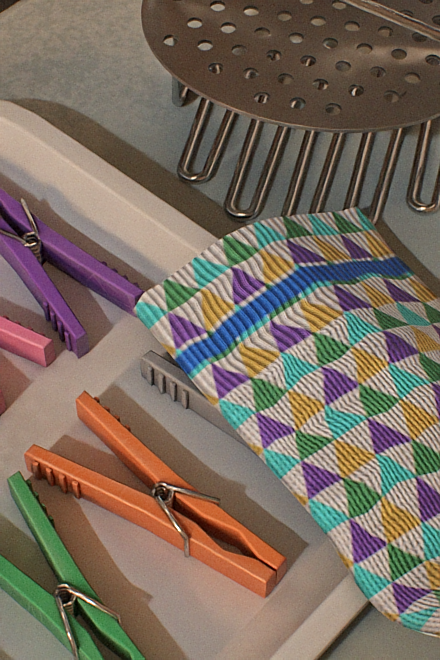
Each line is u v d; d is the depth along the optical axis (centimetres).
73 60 47.4
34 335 39.2
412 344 37.5
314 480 34.8
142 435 38.5
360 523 34.1
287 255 39.1
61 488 37.3
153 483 36.4
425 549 33.9
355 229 41.6
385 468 34.8
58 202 42.7
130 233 41.5
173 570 36.2
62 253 40.9
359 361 36.9
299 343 37.4
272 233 39.7
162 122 45.7
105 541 36.7
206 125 45.6
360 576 33.7
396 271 40.7
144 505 36.1
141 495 36.3
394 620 32.7
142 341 40.3
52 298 39.9
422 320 38.9
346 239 41.0
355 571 33.8
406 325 38.3
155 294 38.9
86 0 49.1
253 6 41.6
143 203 41.1
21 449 38.2
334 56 40.3
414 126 45.6
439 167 44.2
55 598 34.6
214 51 40.4
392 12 40.1
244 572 35.1
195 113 45.9
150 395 39.2
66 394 39.3
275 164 44.4
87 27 48.3
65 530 36.8
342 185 44.1
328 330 37.5
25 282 41.2
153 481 36.8
